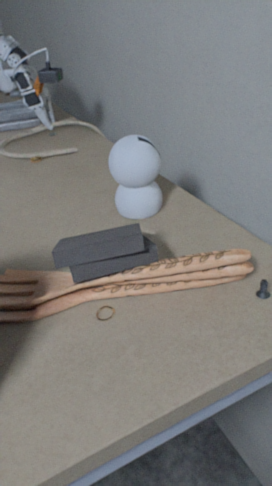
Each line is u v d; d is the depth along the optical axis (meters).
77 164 0.842
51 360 0.416
